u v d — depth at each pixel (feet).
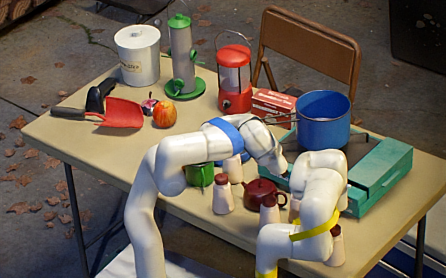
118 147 11.099
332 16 17.304
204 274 10.453
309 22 12.086
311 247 8.352
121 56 11.787
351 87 11.874
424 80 15.651
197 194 10.377
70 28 17.838
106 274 10.591
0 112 16.102
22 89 16.535
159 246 9.629
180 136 9.173
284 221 9.946
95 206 14.153
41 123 11.576
